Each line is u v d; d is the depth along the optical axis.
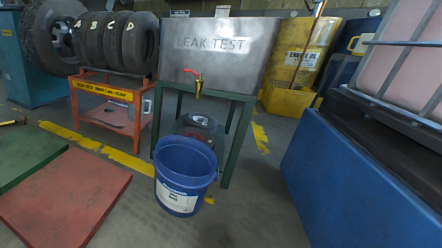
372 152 0.519
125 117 1.299
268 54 0.609
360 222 0.465
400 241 0.370
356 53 1.538
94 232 0.628
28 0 3.646
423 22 0.470
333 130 0.654
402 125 0.455
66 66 1.476
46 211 0.666
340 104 0.717
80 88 1.132
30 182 0.789
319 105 1.903
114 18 0.940
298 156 0.839
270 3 2.391
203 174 0.799
